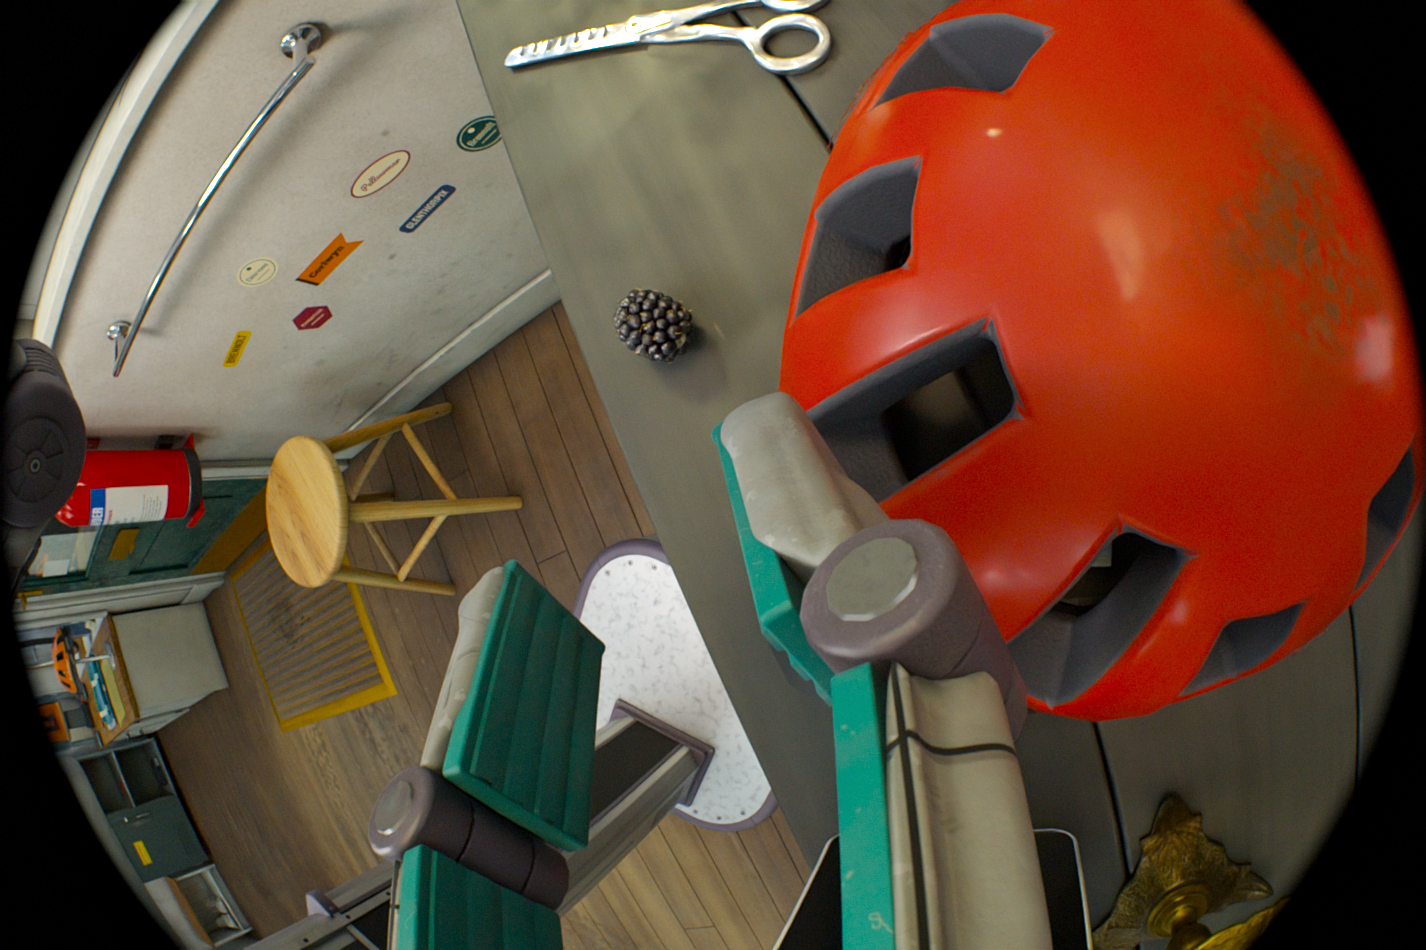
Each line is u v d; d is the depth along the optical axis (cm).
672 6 22.6
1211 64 6.6
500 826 7.4
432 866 6.0
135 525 121.6
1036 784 18.7
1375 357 5.9
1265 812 14.8
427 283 107.2
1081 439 8.7
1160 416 7.9
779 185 21.4
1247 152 6.6
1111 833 17.5
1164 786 16.8
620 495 131.6
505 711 8.2
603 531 133.3
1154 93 7.2
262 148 56.4
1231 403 7.3
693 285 22.6
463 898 6.0
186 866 229.0
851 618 5.2
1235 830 15.3
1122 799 17.4
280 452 108.9
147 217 51.7
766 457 8.0
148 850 208.9
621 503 131.6
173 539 146.0
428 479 151.1
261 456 133.6
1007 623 10.8
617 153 23.6
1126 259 7.9
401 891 5.6
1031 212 8.7
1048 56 8.2
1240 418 7.3
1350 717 13.4
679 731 99.2
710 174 22.2
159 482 90.9
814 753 21.5
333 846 184.5
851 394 12.3
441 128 72.2
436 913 5.4
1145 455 8.1
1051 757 18.5
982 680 5.1
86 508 73.6
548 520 138.1
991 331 9.6
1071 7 7.9
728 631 22.5
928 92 10.0
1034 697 13.4
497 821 7.4
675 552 23.1
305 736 182.4
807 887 17.5
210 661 202.0
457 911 5.7
